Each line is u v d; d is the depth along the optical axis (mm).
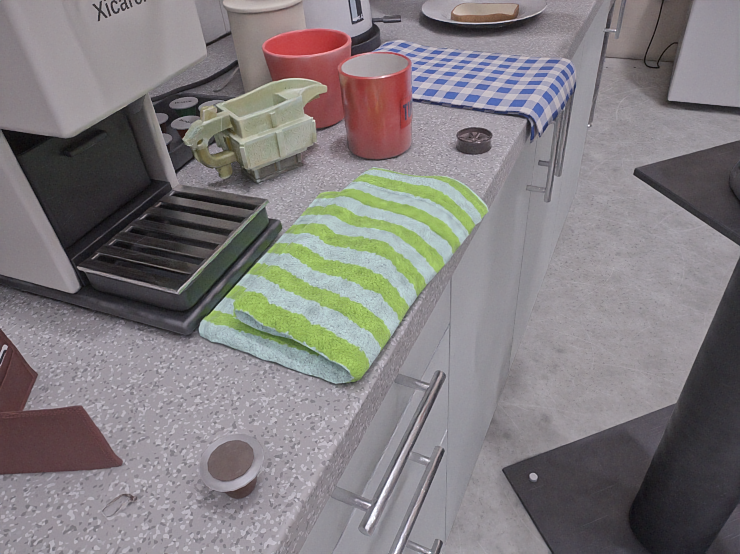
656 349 1571
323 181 617
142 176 523
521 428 1408
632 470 1287
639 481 1266
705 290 1737
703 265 1826
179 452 364
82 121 350
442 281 506
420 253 466
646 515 1116
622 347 1586
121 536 324
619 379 1502
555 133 909
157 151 521
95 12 344
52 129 344
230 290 486
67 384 416
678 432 961
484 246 784
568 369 1540
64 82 333
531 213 1124
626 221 2039
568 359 1567
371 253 446
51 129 344
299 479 343
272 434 370
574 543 1172
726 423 862
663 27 3060
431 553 746
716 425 877
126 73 374
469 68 817
